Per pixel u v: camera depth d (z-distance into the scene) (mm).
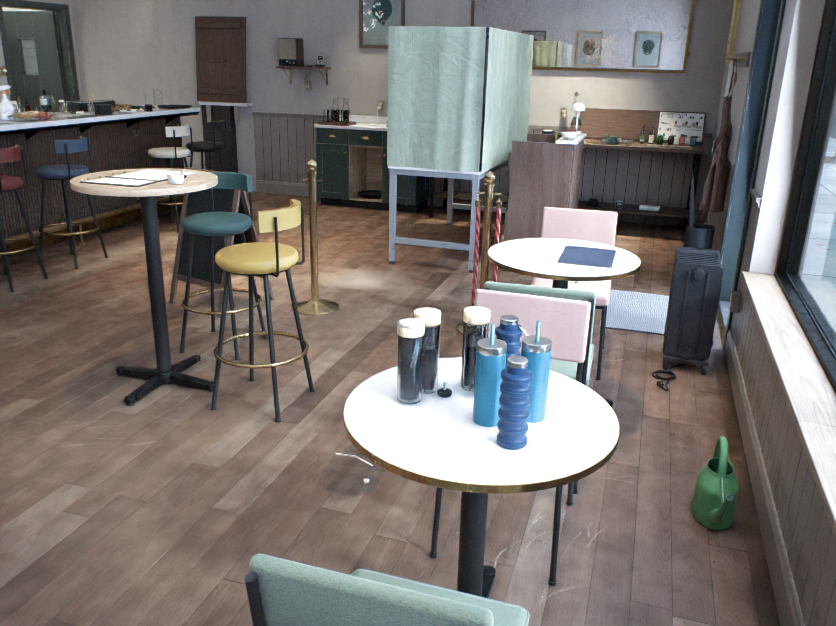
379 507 2749
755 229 3809
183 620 2179
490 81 5437
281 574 1177
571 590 2339
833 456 2030
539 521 2687
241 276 5588
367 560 2458
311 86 8455
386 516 2696
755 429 3096
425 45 5386
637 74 7344
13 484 2843
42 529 2579
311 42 8302
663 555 2516
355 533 2595
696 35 7077
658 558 2500
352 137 7958
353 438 1733
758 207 3738
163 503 2745
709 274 3846
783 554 2311
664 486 2929
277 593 1200
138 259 5985
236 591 2303
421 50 5409
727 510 2635
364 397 1937
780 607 2238
